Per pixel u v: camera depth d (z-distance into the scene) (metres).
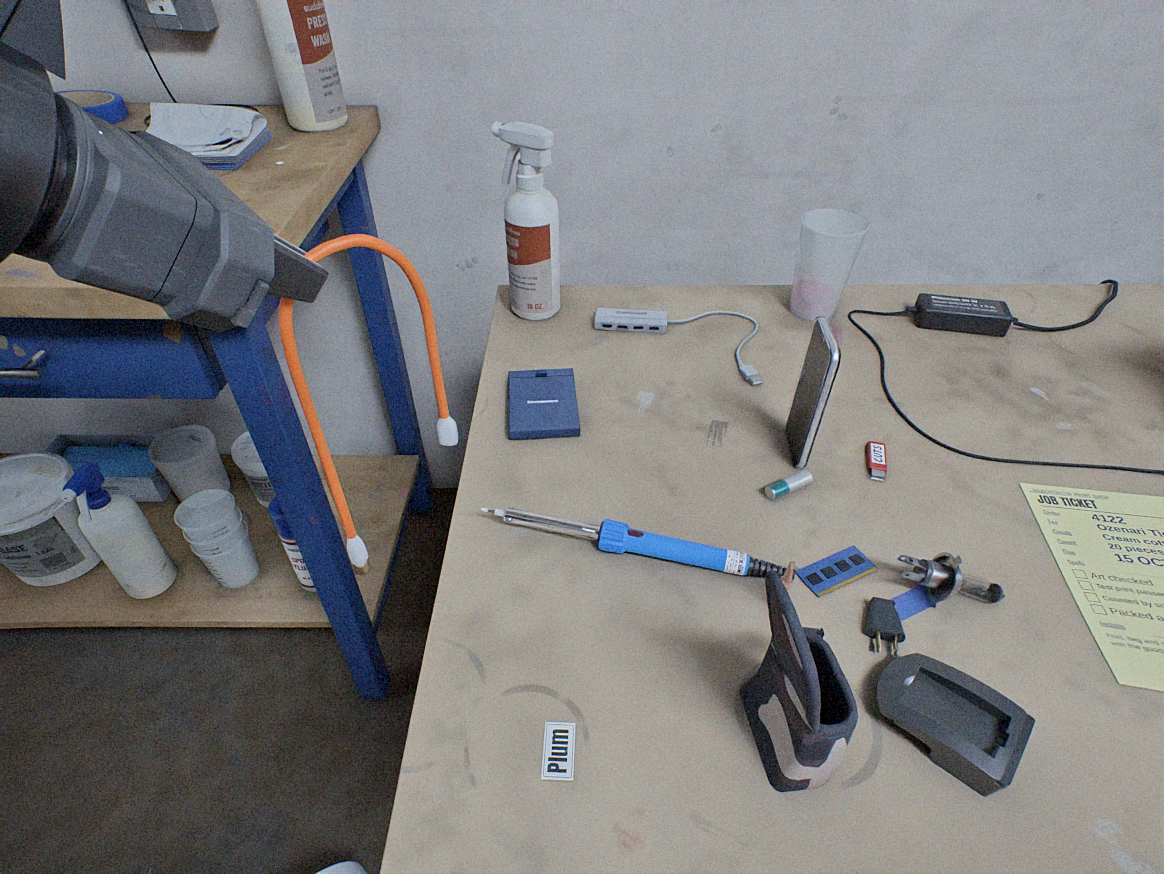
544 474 0.696
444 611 0.572
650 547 0.599
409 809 0.457
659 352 0.863
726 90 1.099
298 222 0.807
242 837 1.118
